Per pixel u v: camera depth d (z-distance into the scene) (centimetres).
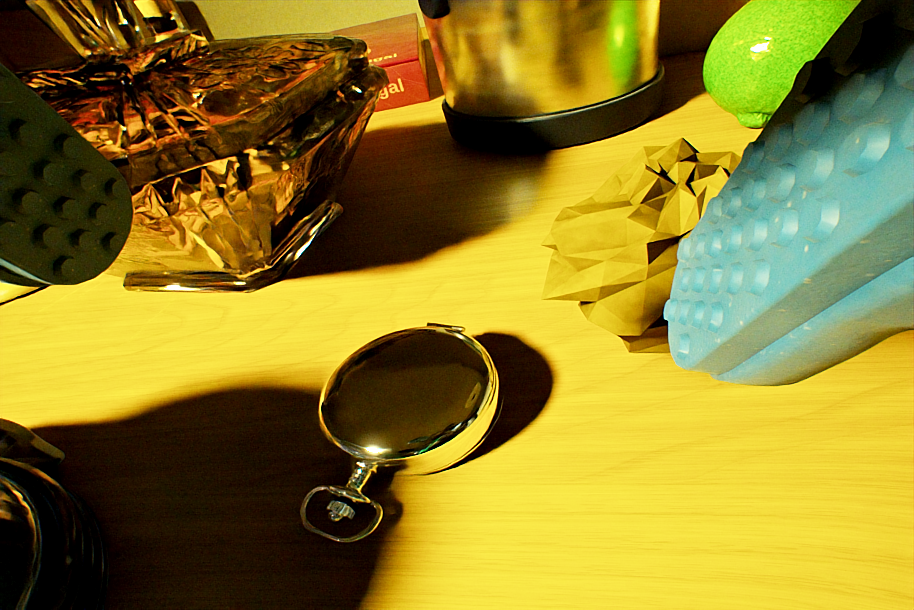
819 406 13.1
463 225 23.5
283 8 110.5
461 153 30.0
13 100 5.5
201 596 12.2
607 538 11.5
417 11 108.5
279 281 22.6
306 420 15.9
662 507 11.8
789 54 22.3
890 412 12.6
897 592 10.1
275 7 110.5
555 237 14.8
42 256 6.1
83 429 17.5
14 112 5.6
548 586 10.9
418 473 13.3
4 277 6.1
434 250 22.3
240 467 15.0
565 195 23.9
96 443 16.8
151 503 14.6
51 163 5.9
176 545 13.4
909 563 10.4
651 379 14.7
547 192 24.4
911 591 10.1
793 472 11.9
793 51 22.3
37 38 114.7
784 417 13.0
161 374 19.0
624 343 15.6
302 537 12.9
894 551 10.5
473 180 27.0
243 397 17.2
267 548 12.8
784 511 11.3
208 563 12.8
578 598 10.7
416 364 14.6
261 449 15.3
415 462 12.9
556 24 24.0
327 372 17.4
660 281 14.2
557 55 24.9
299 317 20.2
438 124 34.6
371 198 27.6
